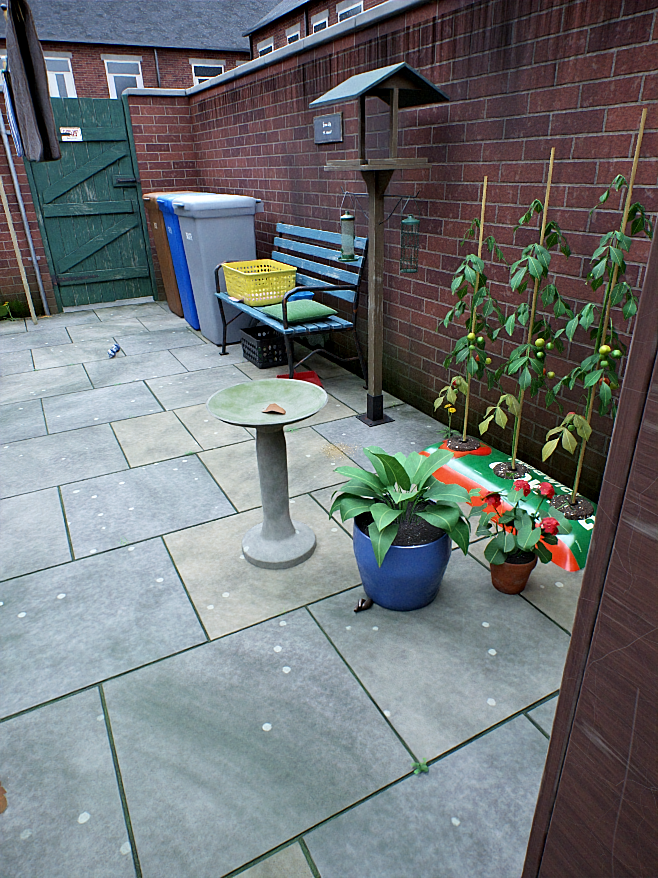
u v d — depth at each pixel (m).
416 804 1.206
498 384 2.335
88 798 1.237
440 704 1.426
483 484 2.216
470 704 1.424
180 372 3.798
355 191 3.189
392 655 1.572
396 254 2.980
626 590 0.275
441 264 2.682
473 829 1.158
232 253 4.062
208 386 3.542
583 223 1.972
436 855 1.117
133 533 2.134
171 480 2.488
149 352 4.237
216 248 3.992
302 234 3.656
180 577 1.903
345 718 1.398
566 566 1.880
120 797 1.238
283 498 1.911
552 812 0.367
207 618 1.721
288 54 3.451
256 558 1.926
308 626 1.680
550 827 0.372
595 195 1.909
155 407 3.254
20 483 2.500
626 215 1.590
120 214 5.441
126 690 1.491
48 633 1.682
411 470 1.738
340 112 3.122
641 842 0.304
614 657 0.291
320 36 3.095
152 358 4.095
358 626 1.674
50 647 1.632
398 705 1.427
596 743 0.317
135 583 1.875
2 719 1.427
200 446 2.792
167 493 2.390
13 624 1.719
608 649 0.294
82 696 1.478
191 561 1.972
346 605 1.755
